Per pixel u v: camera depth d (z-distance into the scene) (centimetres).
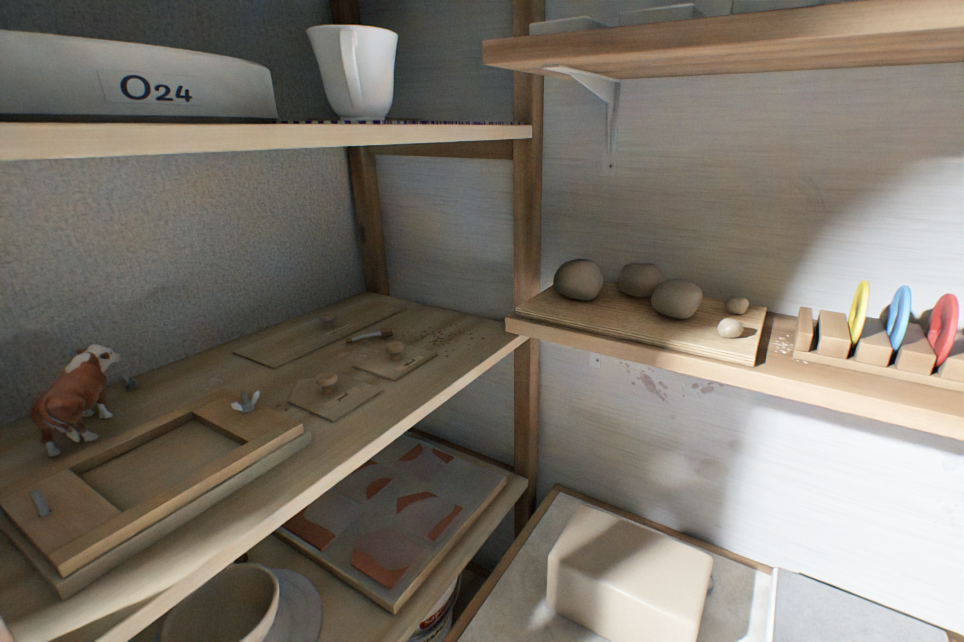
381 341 74.3
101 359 54.7
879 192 54.4
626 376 79.0
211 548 37.8
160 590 34.4
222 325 74.9
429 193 87.8
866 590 70.0
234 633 56.1
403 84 83.0
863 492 65.8
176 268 67.7
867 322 52.5
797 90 55.3
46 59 29.7
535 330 60.9
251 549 75.7
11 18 49.7
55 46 29.9
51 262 56.0
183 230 67.5
